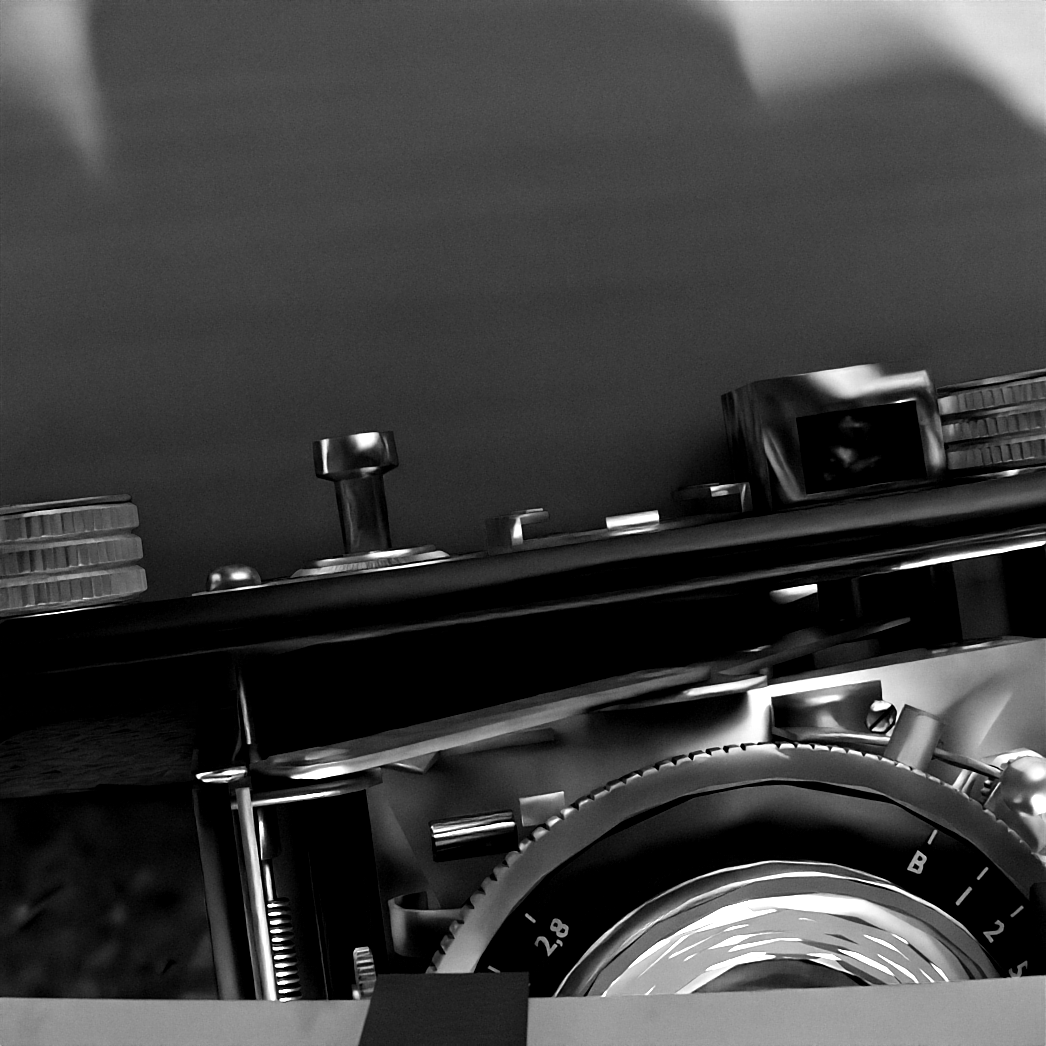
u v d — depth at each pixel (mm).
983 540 177
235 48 214
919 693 159
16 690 176
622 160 213
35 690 176
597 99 214
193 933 114
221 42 214
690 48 214
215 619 177
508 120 213
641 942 135
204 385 210
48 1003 82
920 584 194
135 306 211
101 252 212
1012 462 189
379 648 183
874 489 181
